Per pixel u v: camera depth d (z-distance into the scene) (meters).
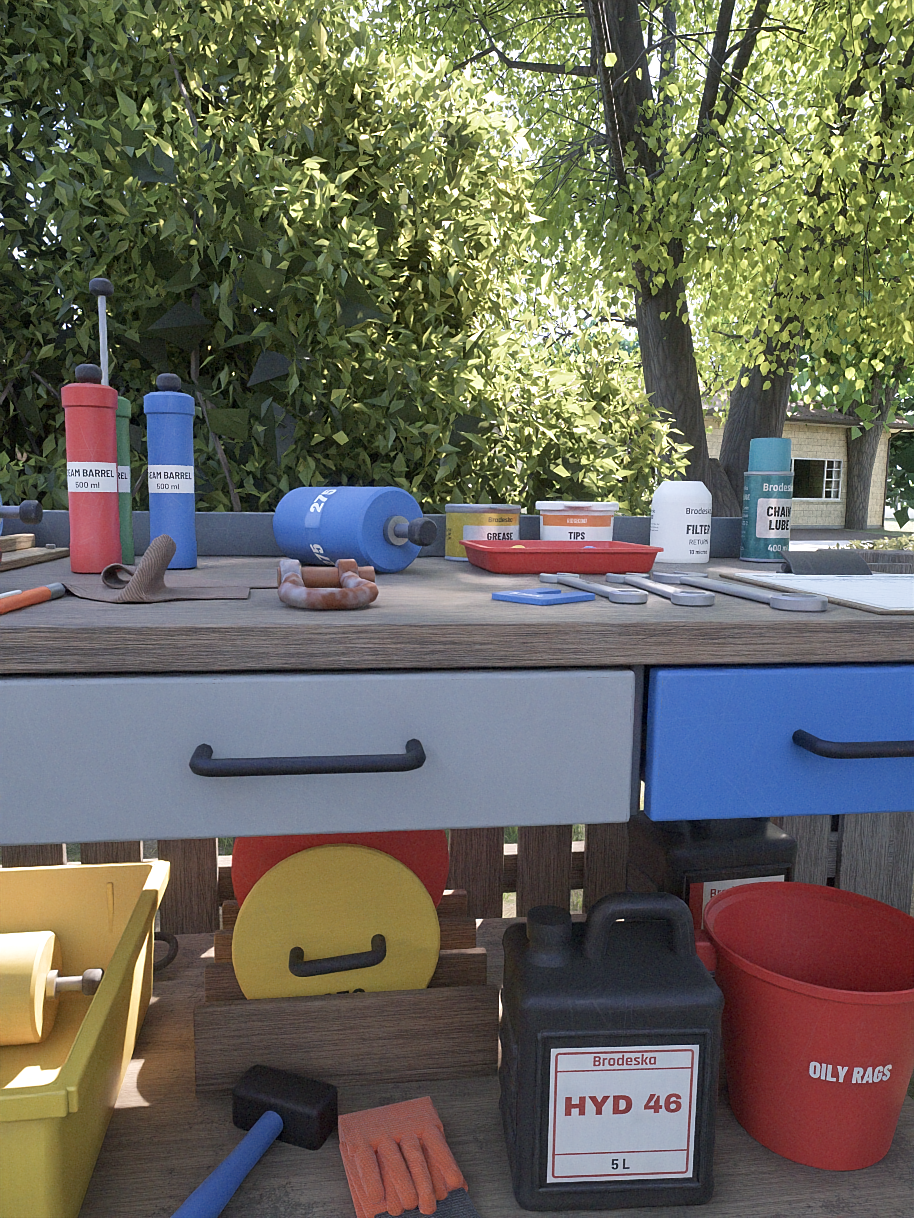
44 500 2.438
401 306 3.422
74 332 2.914
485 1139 0.858
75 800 0.576
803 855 1.514
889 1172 0.822
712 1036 0.748
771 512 1.192
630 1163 0.759
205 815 0.588
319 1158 0.831
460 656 0.597
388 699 0.595
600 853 1.464
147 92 3.104
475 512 1.135
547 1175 0.756
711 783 0.634
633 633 0.612
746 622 0.622
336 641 0.585
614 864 1.470
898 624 0.638
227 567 1.016
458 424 2.567
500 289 3.204
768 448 1.188
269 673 0.593
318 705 0.589
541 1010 0.739
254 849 1.103
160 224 2.682
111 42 2.872
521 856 1.445
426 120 2.865
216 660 0.576
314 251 2.601
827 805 0.649
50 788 0.573
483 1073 0.948
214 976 0.975
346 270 2.490
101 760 0.575
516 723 0.609
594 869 1.466
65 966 1.076
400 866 0.969
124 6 3.045
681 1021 0.748
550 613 0.644
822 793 0.647
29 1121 0.676
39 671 0.563
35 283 3.328
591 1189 0.759
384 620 0.597
